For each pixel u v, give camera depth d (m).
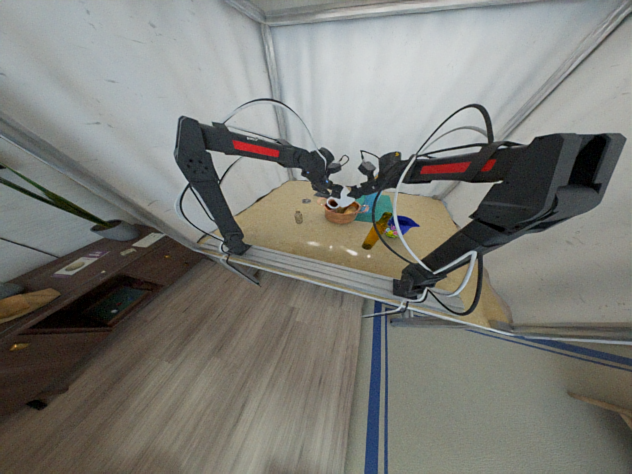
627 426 0.662
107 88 0.328
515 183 0.160
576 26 0.439
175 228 0.537
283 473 0.565
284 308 1.029
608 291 0.293
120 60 0.326
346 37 0.567
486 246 0.212
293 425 0.650
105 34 0.300
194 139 0.241
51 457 0.581
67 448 0.597
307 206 0.877
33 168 0.674
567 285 0.342
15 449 0.593
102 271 0.716
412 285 0.361
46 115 0.274
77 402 0.689
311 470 0.570
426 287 0.357
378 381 0.757
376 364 0.808
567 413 0.688
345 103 0.727
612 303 0.285
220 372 0.776
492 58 0.518
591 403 0.674
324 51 0.603
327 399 0.711
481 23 0.470
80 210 0.720
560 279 0.353
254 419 0.661
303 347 0.863
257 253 0.542
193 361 0.807
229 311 1.007
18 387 0.576
